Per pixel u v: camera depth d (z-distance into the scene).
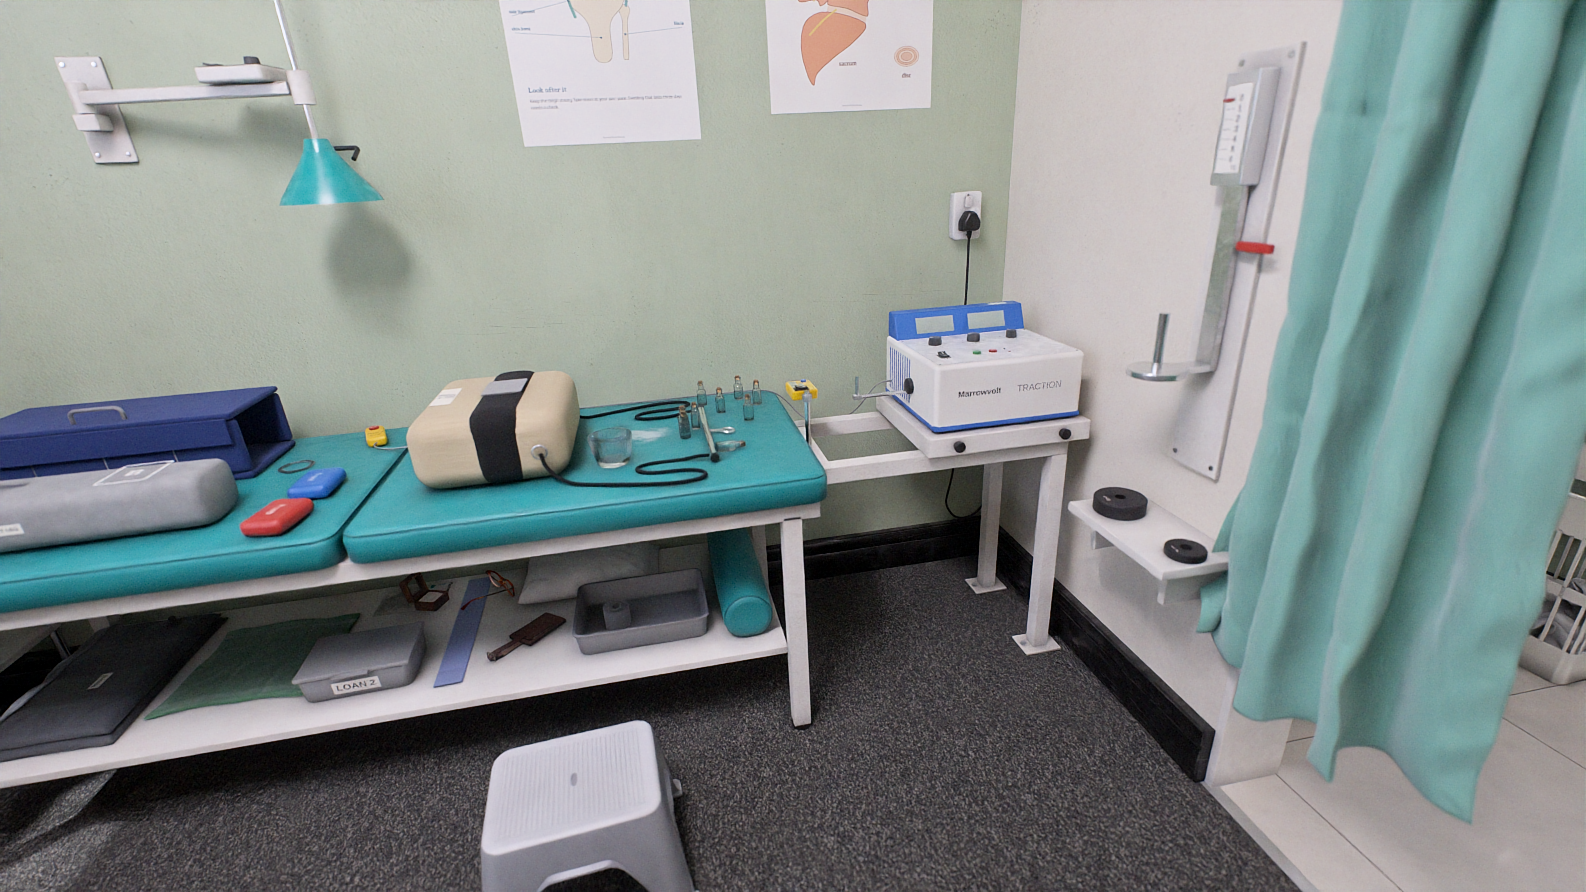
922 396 1.644
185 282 1.652
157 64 1.501
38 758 1.404
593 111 1.690
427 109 1.624
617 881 1.332
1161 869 1.303
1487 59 0.773
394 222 1.692
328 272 1.702
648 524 1.378
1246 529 1.192
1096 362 1.668
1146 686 1.584
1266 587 1.113
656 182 1.775
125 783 1.620
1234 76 1.145
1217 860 1.315
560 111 1.676
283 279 1.689
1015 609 2.066
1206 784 1.468
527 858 1.159
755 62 1.723
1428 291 0.850
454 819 1.480
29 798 1.595
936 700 1.735
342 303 1.732
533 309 1.825
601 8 1.620
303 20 1.523
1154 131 1.398
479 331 1.818
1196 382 1.350
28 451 1.416
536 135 1.684
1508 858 1.295
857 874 1.321
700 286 1.888
